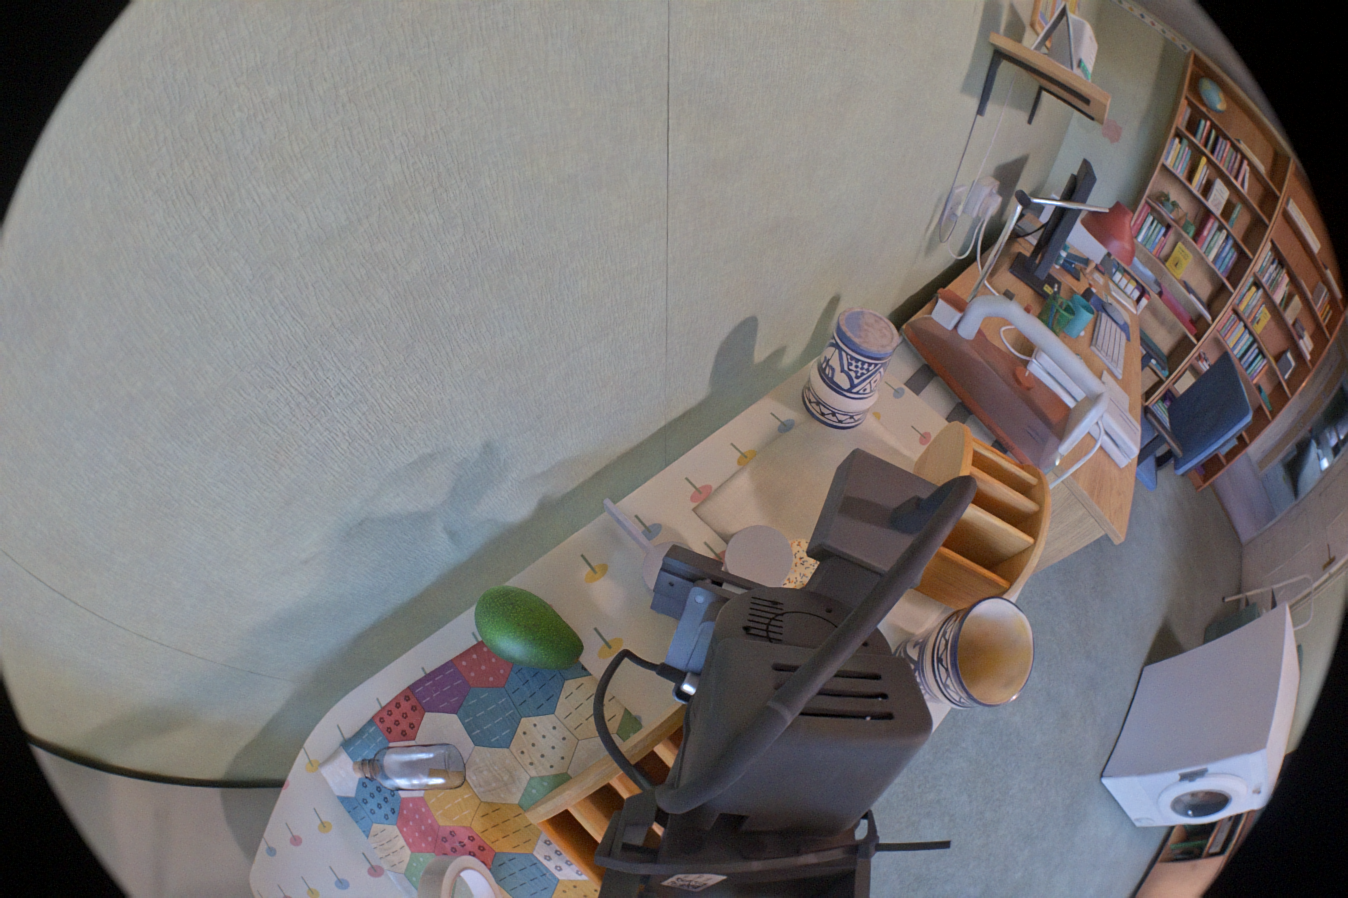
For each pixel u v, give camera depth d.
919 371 0.506
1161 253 1.127
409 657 0.309
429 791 0.246
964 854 0.684
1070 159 1.367
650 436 0.491
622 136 0.206
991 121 0.507
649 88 0.189
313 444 0.203
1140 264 1.301
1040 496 0.269
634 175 0.233
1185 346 1.175
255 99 0.070
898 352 0.528
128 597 0.116
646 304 0.331
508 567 0.476
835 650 0.079
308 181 0.116
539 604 0.297
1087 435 0.617
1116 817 0.532
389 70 0.104
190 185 0.071
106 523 0.093
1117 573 1.122
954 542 0.310
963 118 0.435
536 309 0.263
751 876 0.079
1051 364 0.639
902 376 0.505
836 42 0.222
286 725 0.340
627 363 0.369
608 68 0.166
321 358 0.177
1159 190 0.914
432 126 0.138
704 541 0.372
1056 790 0.721
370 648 0.380
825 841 0.083
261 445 0.174
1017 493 0.272
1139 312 1.352
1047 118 0.784
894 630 0.322
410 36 0.097
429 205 0.167
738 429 0.433
